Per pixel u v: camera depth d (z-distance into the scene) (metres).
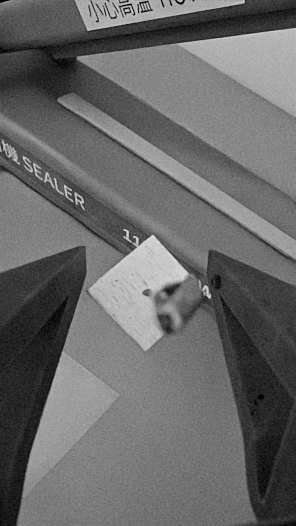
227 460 0.217
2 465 0.087
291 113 0.433
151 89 0.379
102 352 0.231
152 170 0.252
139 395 0.223
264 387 0.112
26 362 0.102
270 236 0.243
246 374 0.114
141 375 0.230
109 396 0.219
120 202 0.233
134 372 0.229
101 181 0.236
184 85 0.396
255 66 0.422
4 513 0.085
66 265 0.112
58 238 0.265
